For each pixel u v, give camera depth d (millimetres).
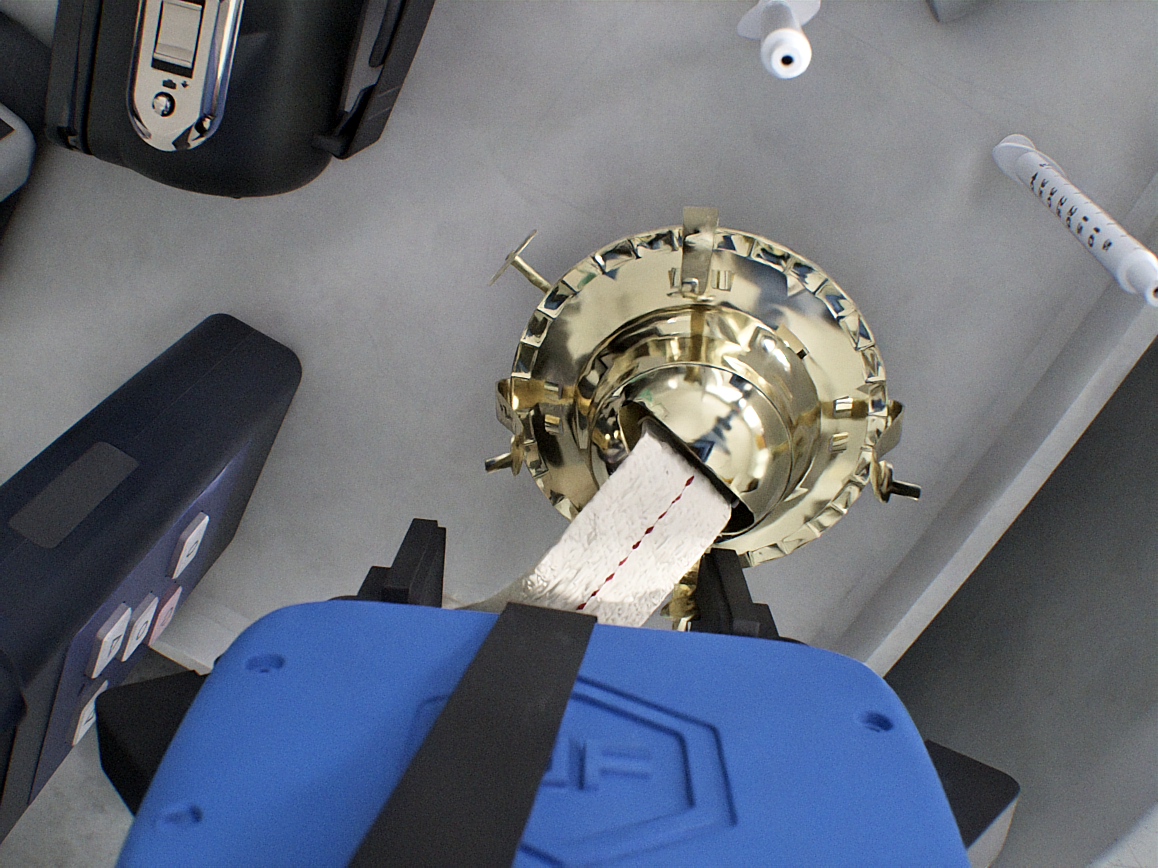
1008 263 229
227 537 283
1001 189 222
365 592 208
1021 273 229
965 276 232
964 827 151
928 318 238
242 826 105
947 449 251
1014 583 333
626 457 204
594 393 220
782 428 204
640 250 216
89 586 177
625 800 117
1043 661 294
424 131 238
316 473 284
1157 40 201
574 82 228
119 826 300
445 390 266
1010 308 233
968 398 244
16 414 293
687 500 201
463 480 277
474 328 258
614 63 224
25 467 190
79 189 258
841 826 115
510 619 155
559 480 243
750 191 232
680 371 202
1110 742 246
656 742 130
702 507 202
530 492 275
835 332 216
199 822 105
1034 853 236
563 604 203
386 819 96
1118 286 217
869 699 145
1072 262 226
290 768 116
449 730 117
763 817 115
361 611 156
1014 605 326
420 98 235
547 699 128
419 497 282
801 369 215
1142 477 289
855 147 224
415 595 196
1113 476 305
